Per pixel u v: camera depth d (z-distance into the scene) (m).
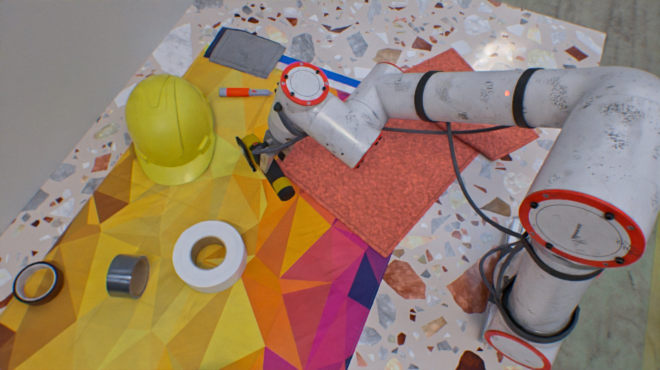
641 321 1.903
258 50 1.355
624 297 1.947
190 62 1.343
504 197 1.166
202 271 1.001
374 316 1.020
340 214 1.126
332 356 0.978
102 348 0.974
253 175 1.175
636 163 0.429
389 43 1.399
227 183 1.162
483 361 0.983
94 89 1.193
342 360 0.975
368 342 0.994
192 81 1.310
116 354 0.969
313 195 1.148
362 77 1.335
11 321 0.994
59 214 1.113
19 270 1.047
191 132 1.106
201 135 1.141
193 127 1.108
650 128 0.448
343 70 1.345
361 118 0.743
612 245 0.444
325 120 0.731
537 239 0.508
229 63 1.333
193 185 1.157
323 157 1.200
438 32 1.425
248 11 1.446
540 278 0.600
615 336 1.872
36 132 1.071
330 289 1.044
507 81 0.612
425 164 1.198
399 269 1.071
